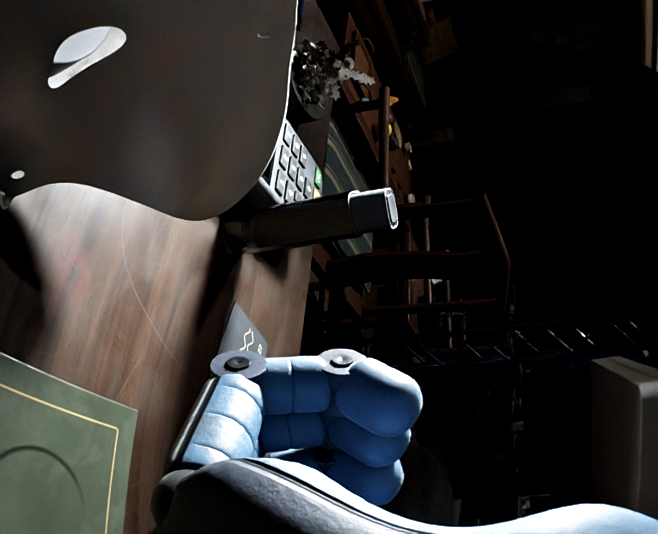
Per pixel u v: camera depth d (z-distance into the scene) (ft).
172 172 0.721
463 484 19.570
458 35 12.471
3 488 0.432
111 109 0.624
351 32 7.003
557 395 2.137
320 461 0.384
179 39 0.597
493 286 16.371
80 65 0.711
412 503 12.647
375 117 7.603
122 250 0.797
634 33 11.028
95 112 0.606
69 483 0.531
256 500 0.195
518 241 20.900
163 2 0.543
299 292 1.445
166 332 0.882
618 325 20.194
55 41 0.469
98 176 0.661
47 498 0.490
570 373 2.124
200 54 0.627
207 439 0.263
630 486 1.126
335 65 1.471
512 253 21.769
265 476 0.208
